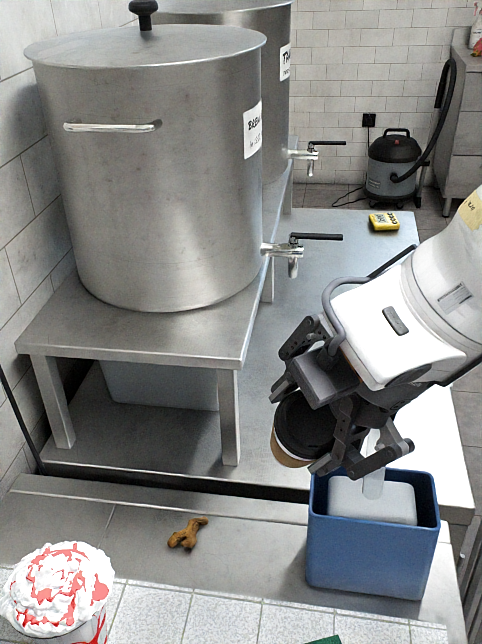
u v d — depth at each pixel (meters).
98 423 0.957
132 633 0.650
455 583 0.688
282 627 0.649
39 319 0.838
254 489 0.850
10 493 0.820
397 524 0.604
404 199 3.701
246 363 1.075
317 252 1.428
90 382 1.045
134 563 0.722
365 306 0.373
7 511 0.794
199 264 0.807
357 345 0.361
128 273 0.808
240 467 0.869
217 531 0.756
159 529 0.761
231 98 0.718
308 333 0.499
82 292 0.896
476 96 3.220
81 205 0.783
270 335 1.146
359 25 3.636
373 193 3.746
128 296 0.831
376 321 0.368
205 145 0.723
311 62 3.797
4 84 0.810
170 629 0.652
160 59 0.660
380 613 0.661
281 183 1.245
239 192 0.794
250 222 0.841
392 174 3.583
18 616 0.529
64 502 0.803
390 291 0.383
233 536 0.749
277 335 1.145
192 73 0.671
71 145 0.735
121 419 0.963
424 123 3.894
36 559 0.561
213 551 0.732
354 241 1.470
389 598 0.675
